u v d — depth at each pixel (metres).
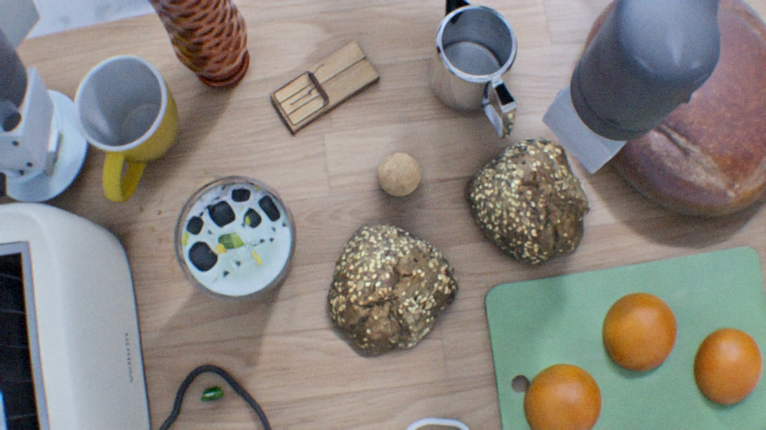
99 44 0.823
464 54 0.824
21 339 0.641
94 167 0.803
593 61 0.536
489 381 0.776
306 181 0.803
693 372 0.770
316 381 0.774
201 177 0.802
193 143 0.807
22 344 0.641
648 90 0.491
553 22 0.832
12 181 0.729
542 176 0.768
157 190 0.800
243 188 0.656
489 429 0.768
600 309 0.779
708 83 0.730
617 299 0.781
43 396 0.580
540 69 0.824
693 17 0.478
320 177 0.804
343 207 0.799
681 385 0.768
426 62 0.823
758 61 0.742
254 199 0.655
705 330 0.777
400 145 0.810
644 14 0.478
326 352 0.778
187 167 0.804
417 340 0.769
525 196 0.761
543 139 0.796
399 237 0.767
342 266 0.767
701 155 0.732
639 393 0.767
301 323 0.782
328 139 0.810
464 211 0.800
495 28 0.770
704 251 0.797
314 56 0.823
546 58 0.826
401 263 0.753
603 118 0.570
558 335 0.775
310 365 0.776
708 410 0.764
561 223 0.767
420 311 0.759
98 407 0.620
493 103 0.817
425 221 0.798
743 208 0.805
